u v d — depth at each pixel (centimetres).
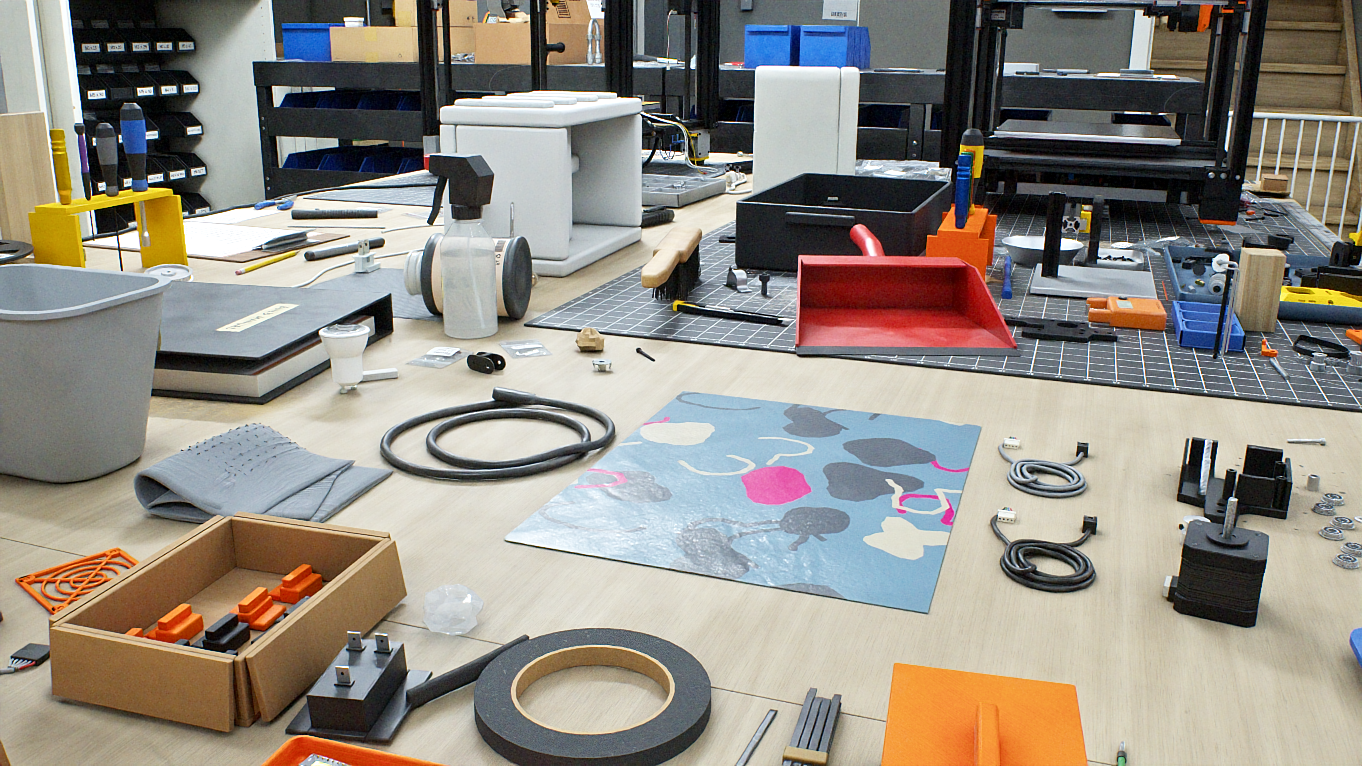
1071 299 136.1
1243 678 55.9
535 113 140.8
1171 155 195.8
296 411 94.1
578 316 125.2
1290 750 50.1
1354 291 132.4
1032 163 190.3
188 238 169.6
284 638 52.5
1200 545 61.4
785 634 60.0
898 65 465.1
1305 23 533.2
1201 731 51.6
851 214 144.4
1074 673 56.4
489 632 59.8
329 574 64.0
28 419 75.8
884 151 328.1
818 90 179.5
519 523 73.2
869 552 69.4
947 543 70.9
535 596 63.7
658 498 77.0
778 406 96.3
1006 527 73.3
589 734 49.5
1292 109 509.2
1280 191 229.4
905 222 142.3
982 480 81.0
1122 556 69.3
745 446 86.9
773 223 148.3
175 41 442.0
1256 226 192.4
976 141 145.1
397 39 374.9
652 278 116.7
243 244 165.1
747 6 642.8
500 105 144.0
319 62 382.7
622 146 167.7
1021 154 197.8
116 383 78.2
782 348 113.4
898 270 129.1
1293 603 63.5
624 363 108.8
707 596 64.0
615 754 48.2
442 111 144.5
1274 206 216.5
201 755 49.2
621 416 93.8
